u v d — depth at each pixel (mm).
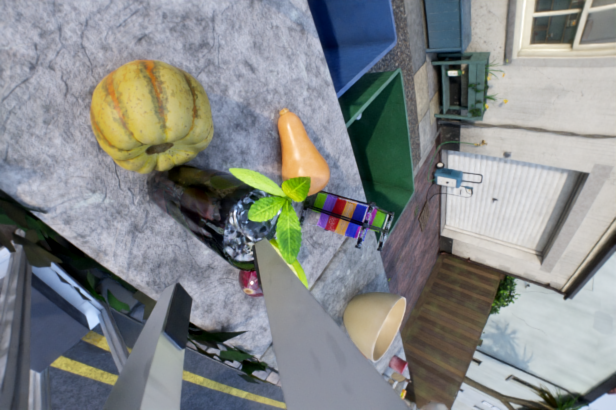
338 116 460
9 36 148
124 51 206
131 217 248
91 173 211
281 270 100
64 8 165
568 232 3829
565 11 2249
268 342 467
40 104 170
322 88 411
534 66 2673
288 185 153
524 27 2569
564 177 3577
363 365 55
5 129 158
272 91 339
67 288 809
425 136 3576
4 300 440
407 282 4778
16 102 159
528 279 5114
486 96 3178
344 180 525
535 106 2968
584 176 3267
